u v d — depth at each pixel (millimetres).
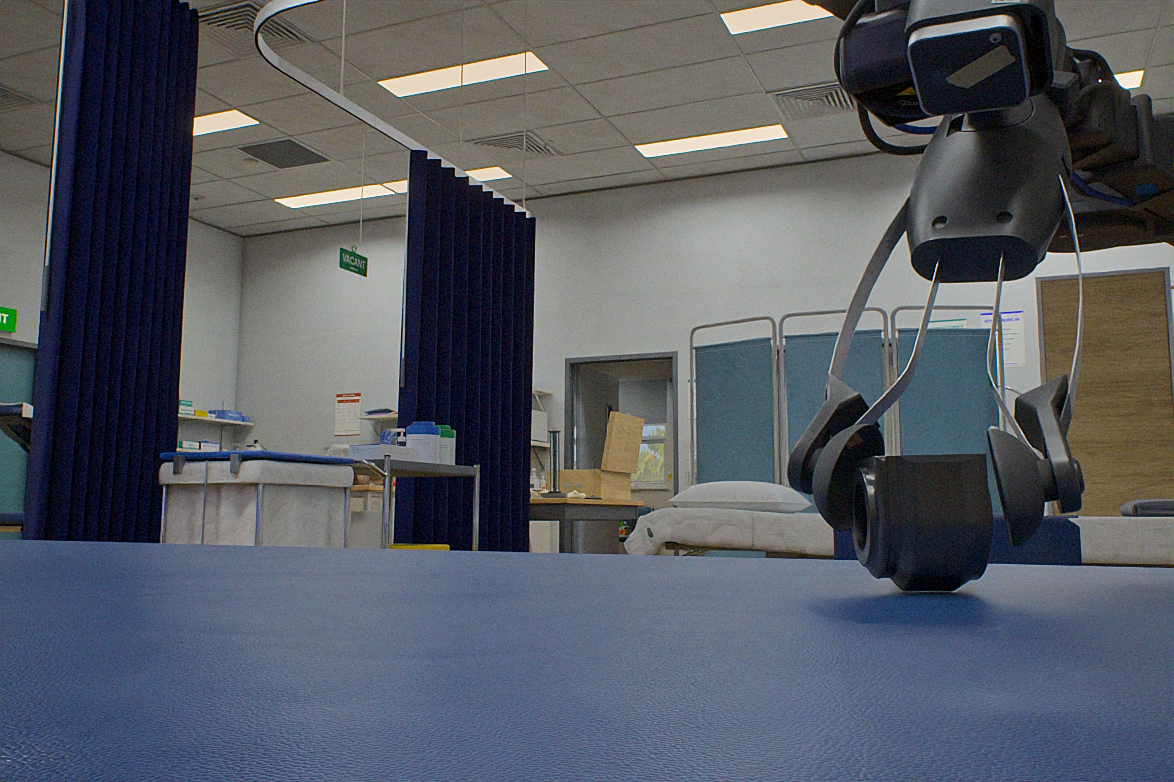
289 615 256
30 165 8383
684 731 124
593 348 8914
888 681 160
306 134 7787
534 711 136
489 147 8050
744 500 3288
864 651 194
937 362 4794
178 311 2977
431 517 4180
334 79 6805
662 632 224
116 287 2787
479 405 4583
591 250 9036
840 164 8231
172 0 3013
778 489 3375
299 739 120
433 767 108
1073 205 926
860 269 8066
